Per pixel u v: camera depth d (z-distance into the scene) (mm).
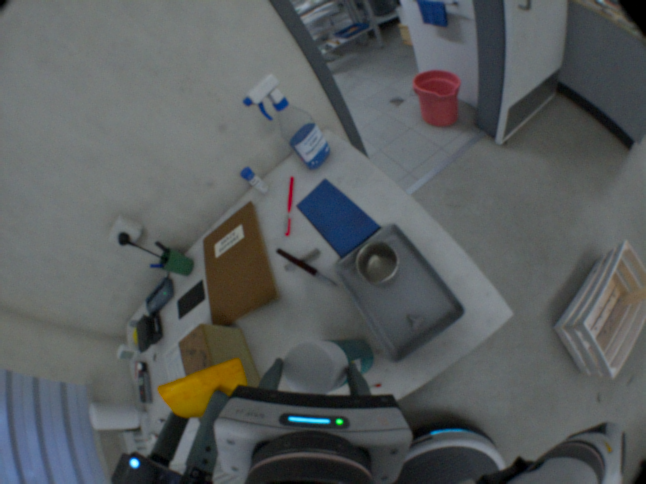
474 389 734
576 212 677
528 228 827
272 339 447
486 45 592
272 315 467
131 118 353
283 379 404
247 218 587
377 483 87
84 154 333
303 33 373
